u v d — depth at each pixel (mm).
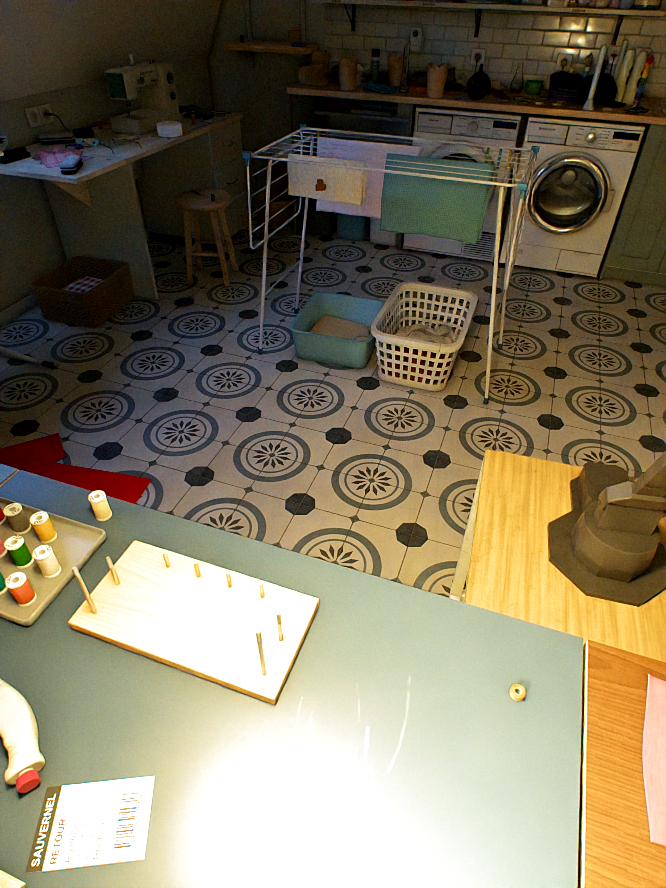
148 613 747
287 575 817
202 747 634
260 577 813
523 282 3415
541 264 3510
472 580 958
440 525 1900
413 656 723
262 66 3930
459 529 1888
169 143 2891
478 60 3484
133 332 2866
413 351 2597
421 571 1753
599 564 941
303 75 3391
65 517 895
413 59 3602
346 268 3528
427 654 726
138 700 673
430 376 2448
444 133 3252
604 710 674
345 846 564
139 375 2566
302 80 3416
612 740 647
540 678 703
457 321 3016
